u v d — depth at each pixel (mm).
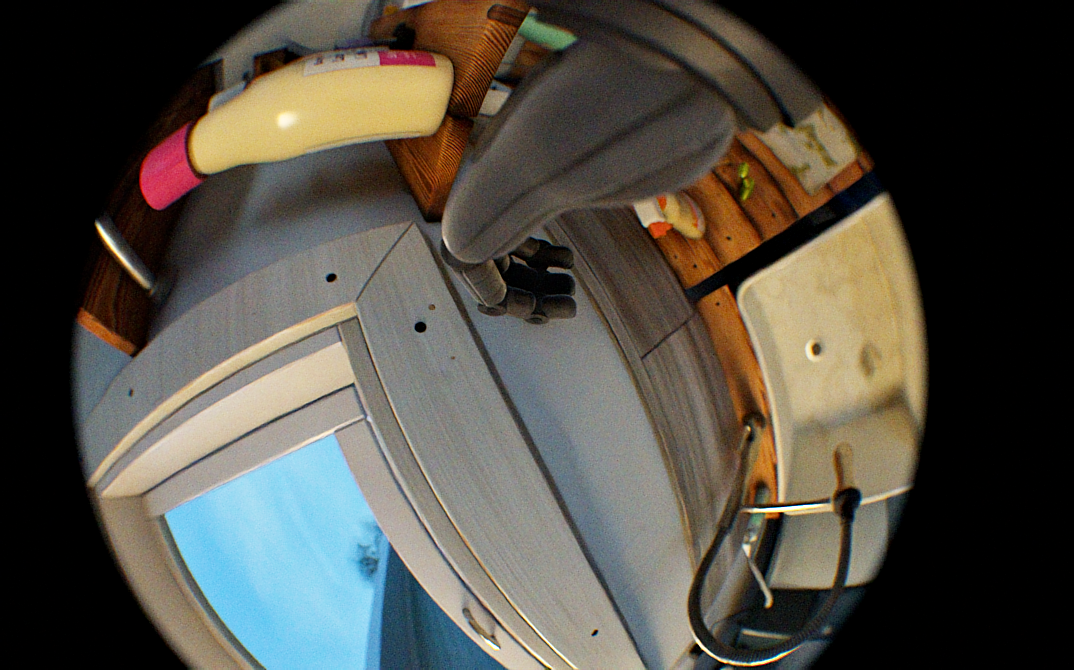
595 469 213
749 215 212
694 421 287
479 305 130
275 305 130
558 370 227
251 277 124
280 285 134
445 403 162
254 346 118
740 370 349
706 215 284
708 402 321
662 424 252
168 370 72
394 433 162
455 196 64
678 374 295
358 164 214
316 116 64
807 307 286
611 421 236
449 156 149
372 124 95
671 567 218
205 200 109
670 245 379
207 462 142
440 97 95
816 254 203
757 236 217
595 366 247
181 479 108
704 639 78
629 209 419
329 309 147
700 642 79
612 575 187
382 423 160
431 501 157
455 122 118
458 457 155
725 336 361
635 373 255
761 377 307
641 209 203
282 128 56
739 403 366
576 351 242
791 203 127
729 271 778
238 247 135
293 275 140
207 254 115
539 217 57
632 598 186
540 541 156
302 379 173
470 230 66
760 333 332
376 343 155
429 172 170
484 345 207
